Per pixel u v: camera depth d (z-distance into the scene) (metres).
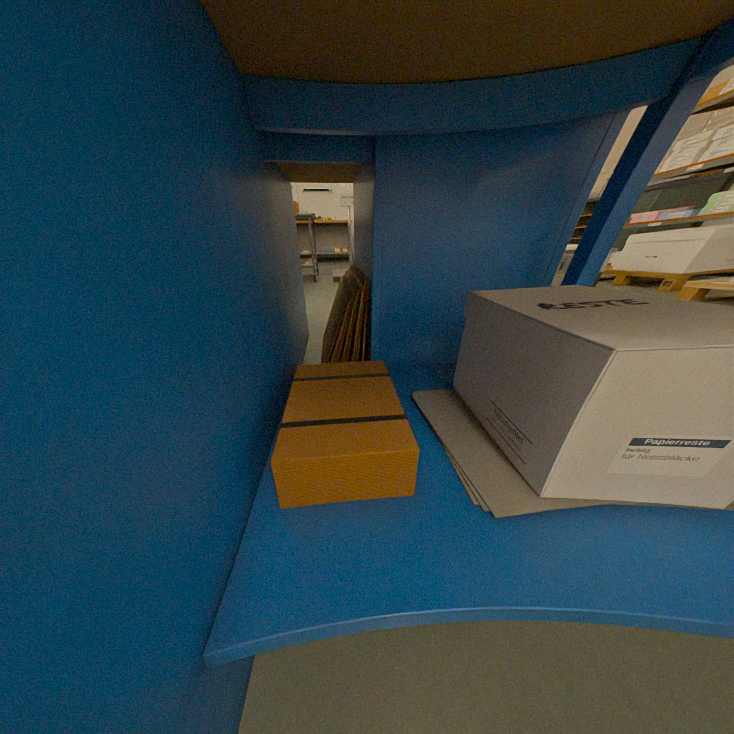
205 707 0.288
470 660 0.410
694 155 2.826
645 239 2.469
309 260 3.464
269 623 0.282
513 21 0.418
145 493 0.192
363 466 0.355
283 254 0.923
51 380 0.139
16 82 0.149
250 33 0.414
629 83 0.560
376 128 0.535
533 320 0.372
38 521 0.137
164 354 0.212
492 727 0.373
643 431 0.333
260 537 0.349
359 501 0.388
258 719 0.377
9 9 0.155
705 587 0.329
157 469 0.202
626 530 0.369
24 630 0.138
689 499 0.391
